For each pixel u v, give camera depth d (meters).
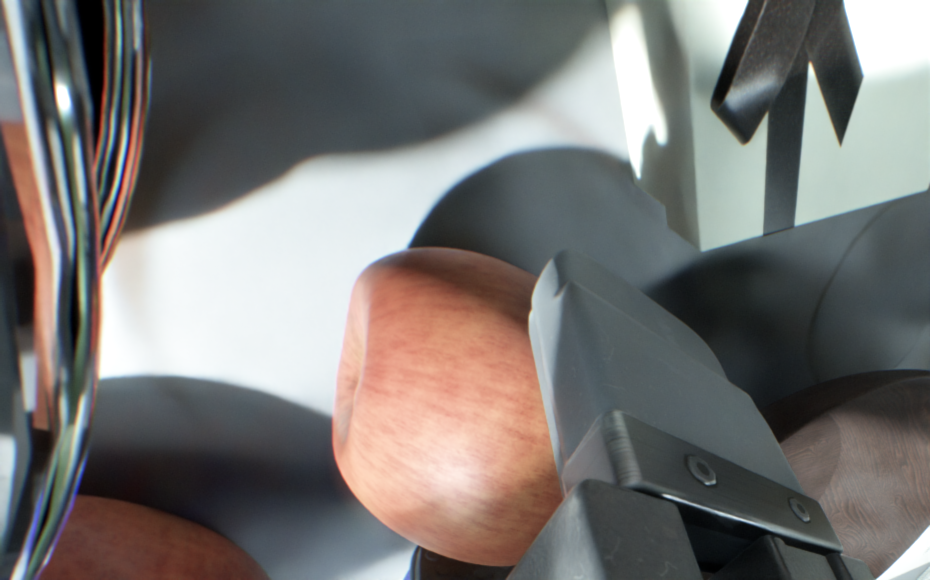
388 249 0.089
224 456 0.101
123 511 0.087
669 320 0.080
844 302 0.160
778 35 0.063
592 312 0.054
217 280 0.081
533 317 0.065
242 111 0.069
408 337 0.065
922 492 0.233
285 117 0.072
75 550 0.077
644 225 0.109
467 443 0.069
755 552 0.052
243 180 0.074
